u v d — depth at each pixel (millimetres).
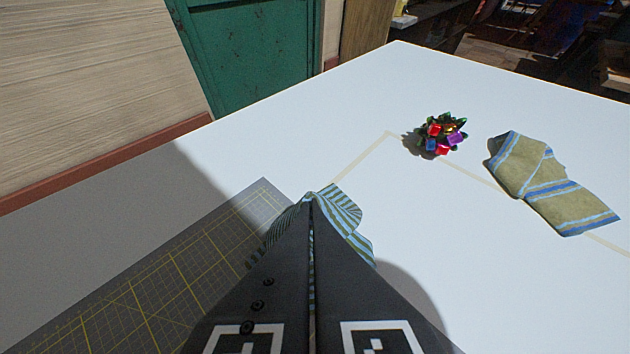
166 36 659
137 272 256
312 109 514
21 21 459
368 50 1194
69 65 544
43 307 232
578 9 2675
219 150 407
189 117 856
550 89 626
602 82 711
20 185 598
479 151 429
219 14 782
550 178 363
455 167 396
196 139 426
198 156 394
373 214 323
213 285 249
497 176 375
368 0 1046
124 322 223
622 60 764
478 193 356
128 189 340
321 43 1207
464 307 244
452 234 305
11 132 533
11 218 300
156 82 706
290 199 336
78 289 244
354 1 1094
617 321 240
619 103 582
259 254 273
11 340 213
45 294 240
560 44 2944
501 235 306
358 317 53
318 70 1342
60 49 519
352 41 1229
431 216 324
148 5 591
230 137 434
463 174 385
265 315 54
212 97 913
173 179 356
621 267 281
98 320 224
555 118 521
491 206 340
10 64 478
